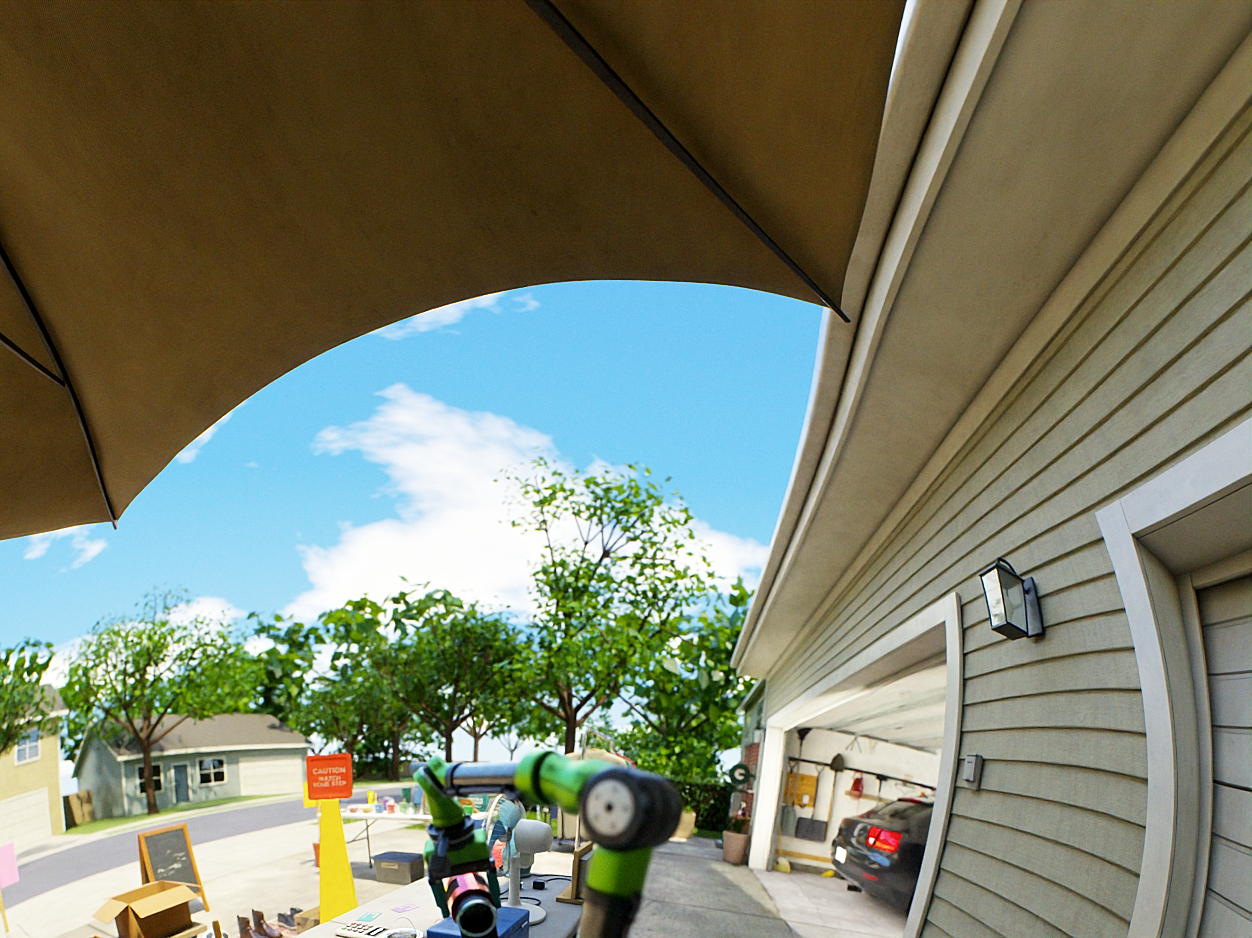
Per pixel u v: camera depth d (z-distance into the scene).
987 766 1.066
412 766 7.989
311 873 4.790
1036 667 0.669
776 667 4.996
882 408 0.452
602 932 0.412
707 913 4.034
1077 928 0.637
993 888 1.050
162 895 1.781
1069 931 0.669
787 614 3.322
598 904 0.401
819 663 3.137
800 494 1.550
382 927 1.293
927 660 1.601
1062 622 0.445
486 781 0.486
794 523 1.902
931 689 2.291
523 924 1.168
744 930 3.648
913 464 0.738
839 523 1.605
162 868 2.982
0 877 1.544
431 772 0.549
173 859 3.086
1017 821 0.914
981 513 0.549
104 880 4.486
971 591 0.883
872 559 1.712
